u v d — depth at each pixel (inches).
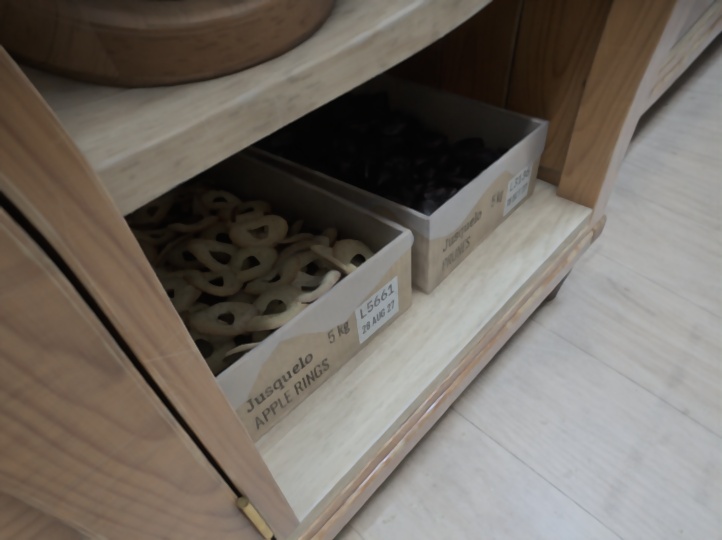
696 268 27.32
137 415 6.58
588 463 20.58
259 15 7.59
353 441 14.40
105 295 5.30
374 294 15.14
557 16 17.41
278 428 14.73
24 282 4.61
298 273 14.94
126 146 6.56
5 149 4.14
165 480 7.73
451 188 18.10
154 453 7.22
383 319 16.43
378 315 16.02
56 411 5.55
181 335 6.47
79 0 6.98
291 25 8.04
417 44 9.69
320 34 8.59
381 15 8.96
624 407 22.12
